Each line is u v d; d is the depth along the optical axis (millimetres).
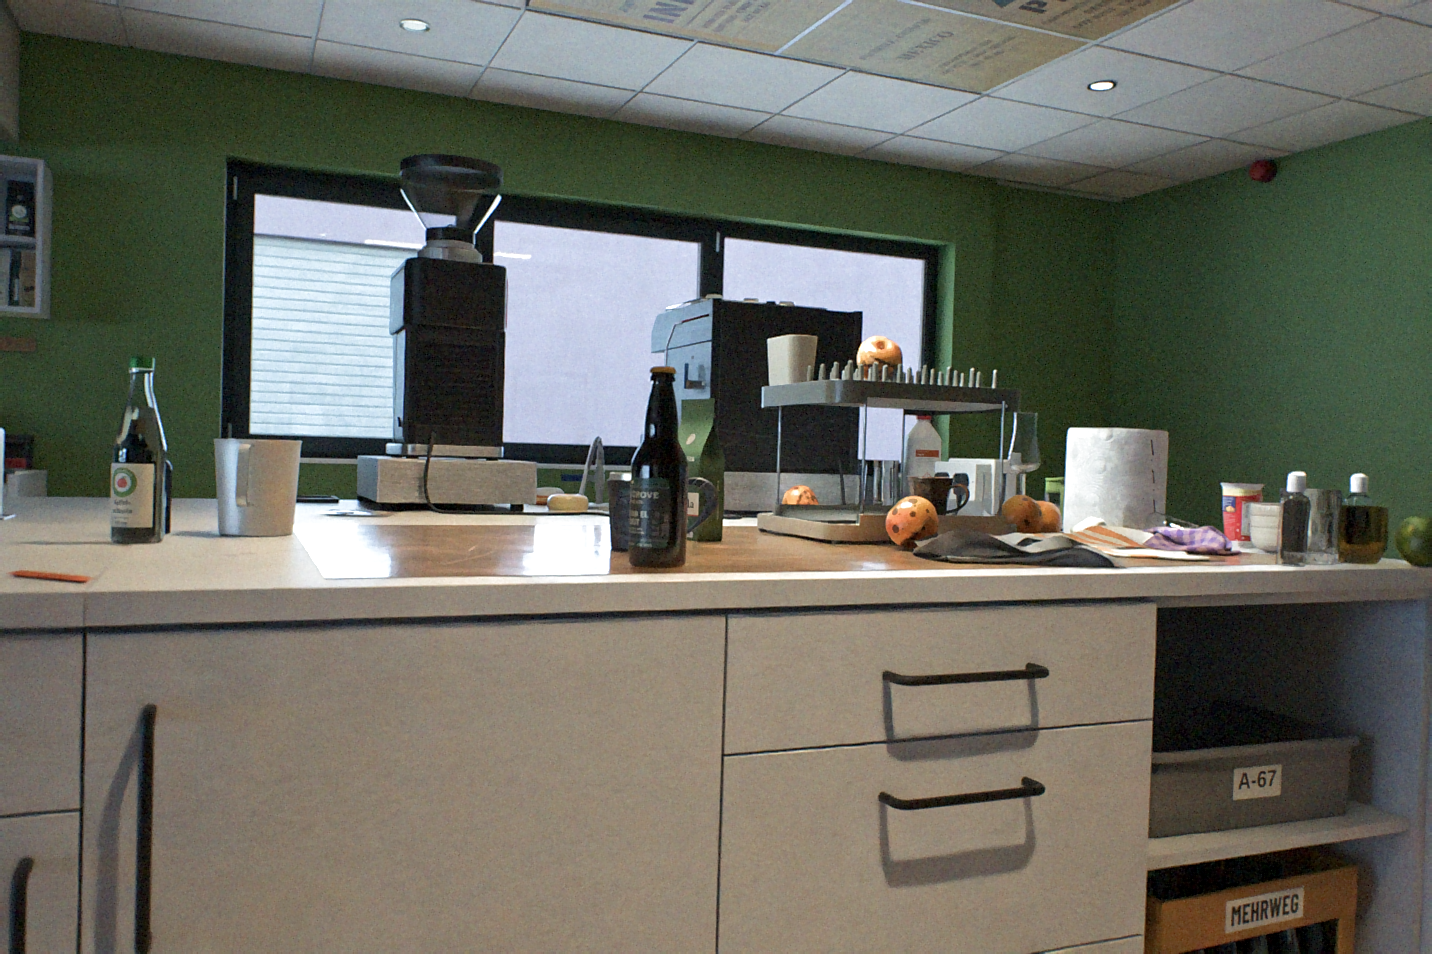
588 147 4951
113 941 973
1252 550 1864
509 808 1107
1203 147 5128
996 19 3742
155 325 4303
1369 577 1571
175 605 979
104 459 4249
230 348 4540
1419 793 1665
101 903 969
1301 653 1851
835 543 1705
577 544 1562
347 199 4681
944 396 1754
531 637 1110
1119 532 1831
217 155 4370
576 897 1137
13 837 941
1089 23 3757
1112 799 1408
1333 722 1795
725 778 1198
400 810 1066
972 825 1326
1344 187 4947
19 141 4111
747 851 1211
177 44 4190
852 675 1255
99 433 4240
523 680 1108
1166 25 3728
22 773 943
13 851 942
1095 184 5859
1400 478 4683
